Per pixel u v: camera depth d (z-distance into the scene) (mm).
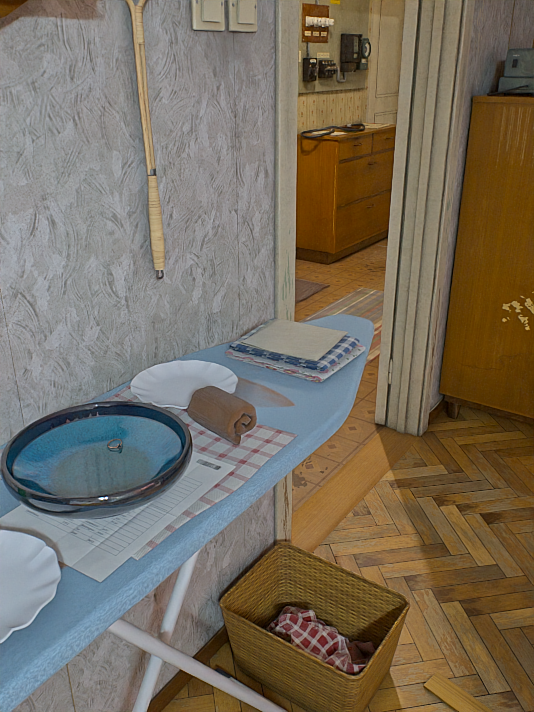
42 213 924
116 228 1042
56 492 754
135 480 776
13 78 841
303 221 4604
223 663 1591
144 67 987
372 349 3277
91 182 981
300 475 2301
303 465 2358
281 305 1477
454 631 1676
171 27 1038
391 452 2422
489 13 2125
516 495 2190
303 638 1484
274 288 1461
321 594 1650
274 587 1684
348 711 1379
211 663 1591
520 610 1737
